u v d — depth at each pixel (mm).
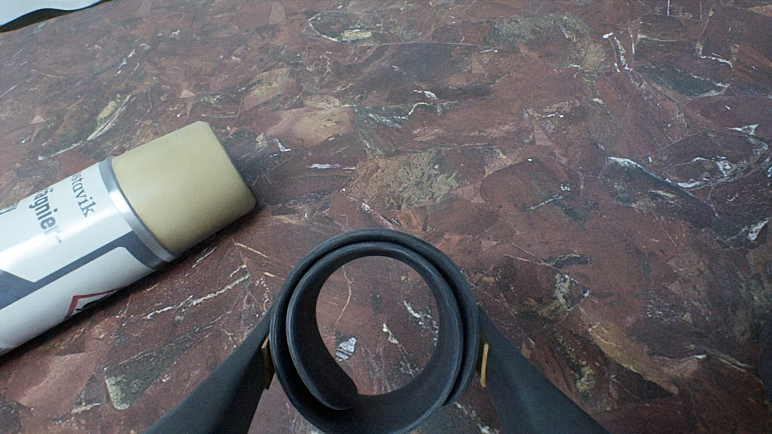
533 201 255
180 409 76
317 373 103
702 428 177
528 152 277
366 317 229
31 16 636
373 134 310
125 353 240
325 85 353
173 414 75
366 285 240
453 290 109
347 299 237
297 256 259
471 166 278
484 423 191
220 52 410
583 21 348
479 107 309
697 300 207
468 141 291
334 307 236
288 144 319
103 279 231
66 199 221
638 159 260
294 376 103
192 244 254
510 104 306
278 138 324
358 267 248
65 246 217
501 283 228
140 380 229
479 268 235
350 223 267
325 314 234
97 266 225
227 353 230
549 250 235
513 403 84
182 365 230
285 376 100
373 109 326
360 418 105
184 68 404
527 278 227
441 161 285
